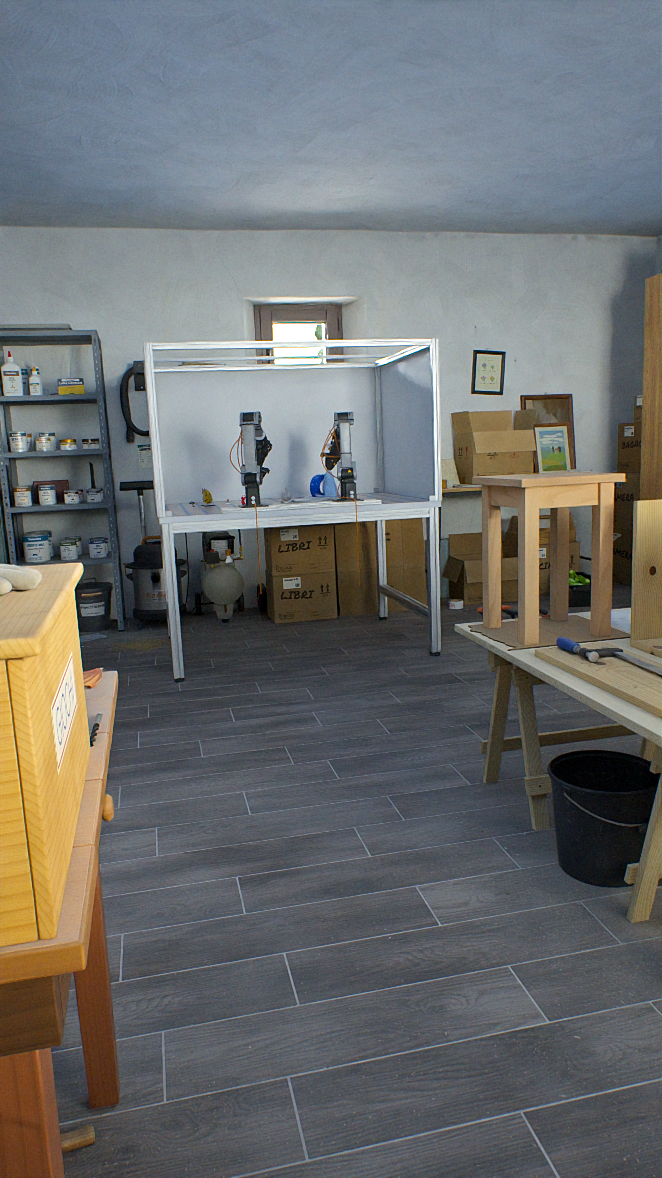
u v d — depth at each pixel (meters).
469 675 3.759
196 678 3.911
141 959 1.744
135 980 1.675
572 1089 1.346
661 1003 1.539
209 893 1.993
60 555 5.217
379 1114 1.312
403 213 5.022
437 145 3.878
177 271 5.156
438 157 4.054
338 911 1.892
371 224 5.244
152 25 2.682
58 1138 0.729
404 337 5.550
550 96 3.387
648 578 2.079
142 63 2.936
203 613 5.493
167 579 3.758
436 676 3.766
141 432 5.190
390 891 1.967
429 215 5.083
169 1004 1.597
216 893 1.992
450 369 5.658
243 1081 1.393
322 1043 1.474
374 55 2.958
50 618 0.629
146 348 3.559
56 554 5.285
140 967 1.716
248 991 1.625
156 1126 1.308
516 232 5.571
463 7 2.663
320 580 5.055
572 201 4.929
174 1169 1.228
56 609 0.670
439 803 2.436
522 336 5.733
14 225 4.891
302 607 5.057
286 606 5.034
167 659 4.297
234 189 4.369
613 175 4.460
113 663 4.263
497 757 2.531
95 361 4.737
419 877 2.025
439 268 5.522
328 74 3.089
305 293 5.351
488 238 5.562
